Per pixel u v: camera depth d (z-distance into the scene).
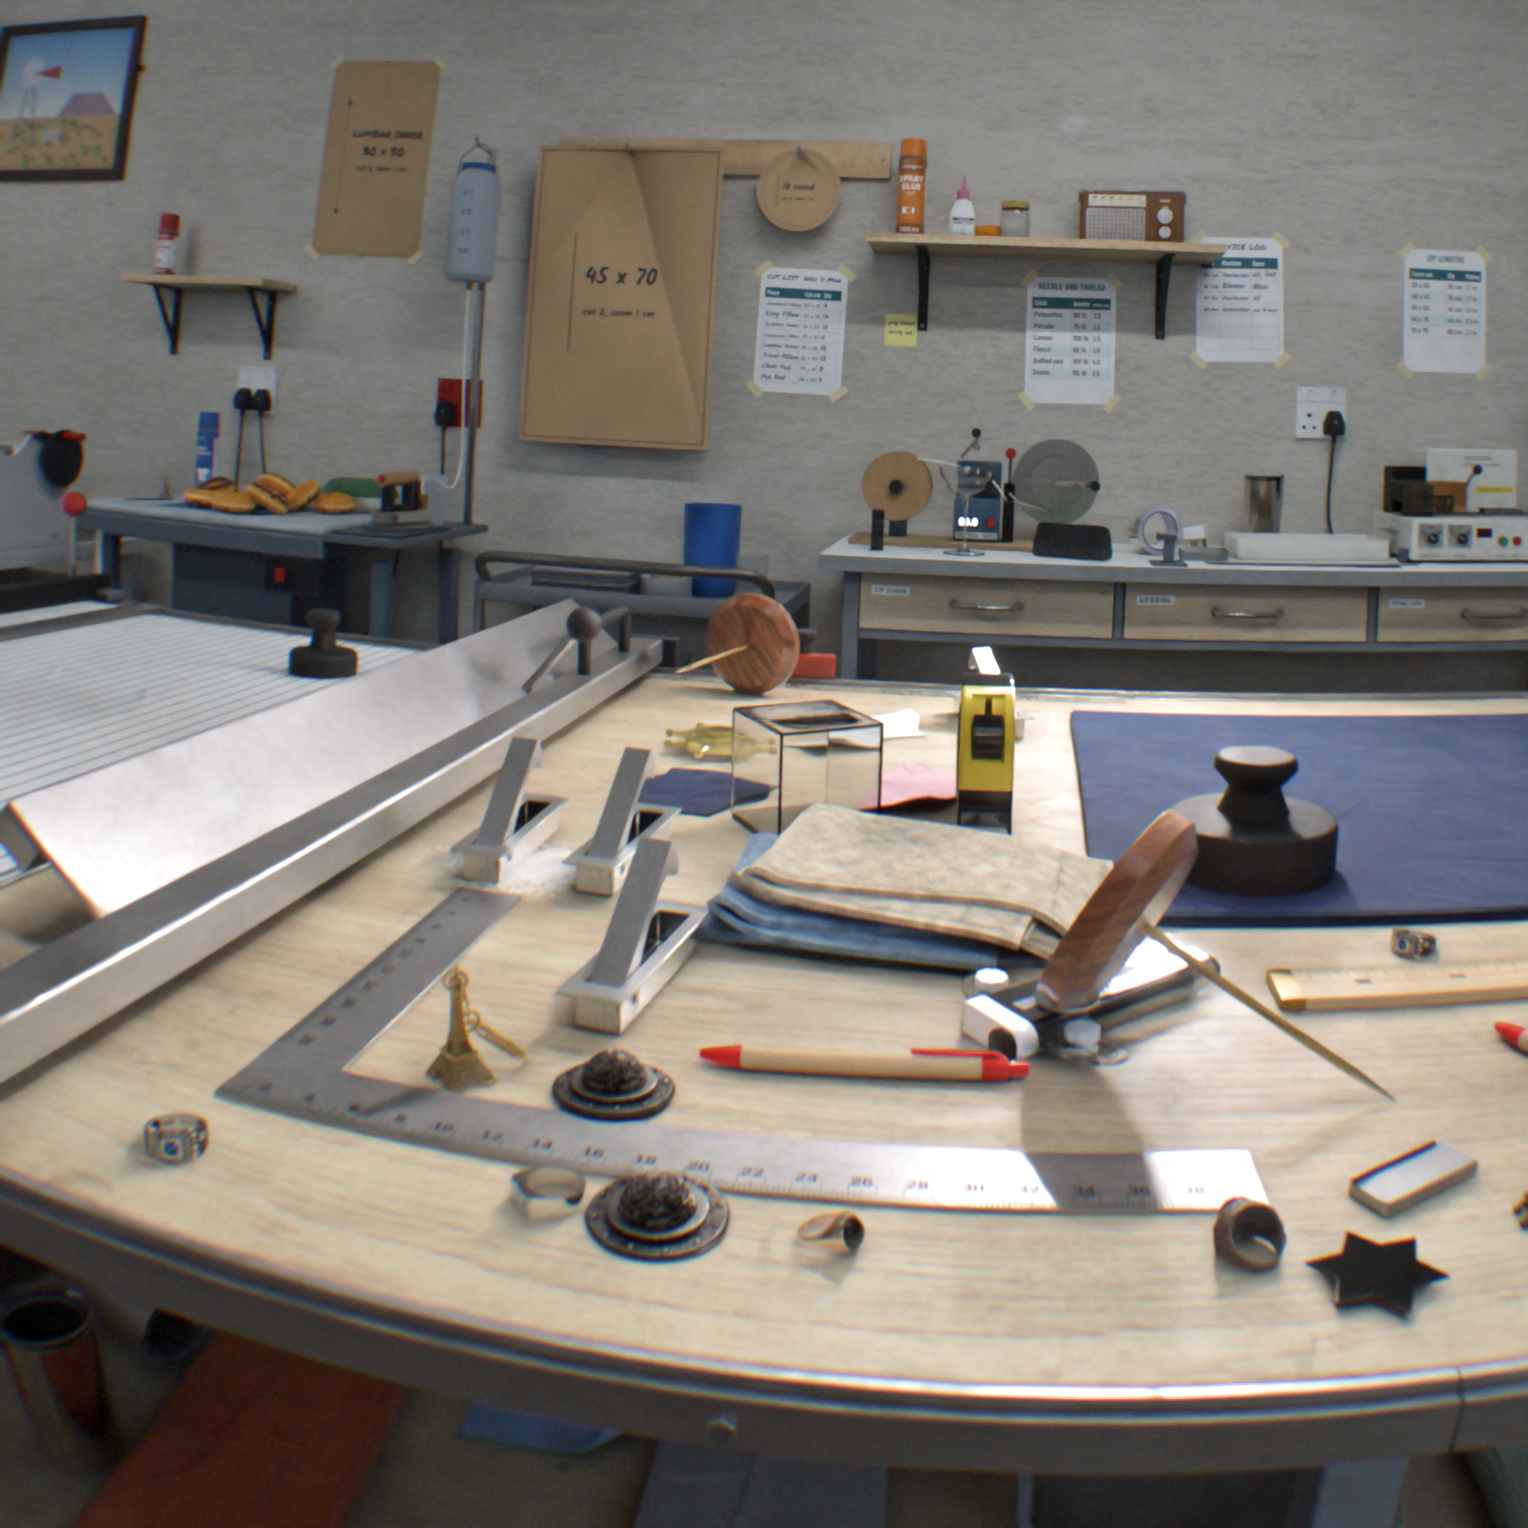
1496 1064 0.458
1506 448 2.786
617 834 0.666
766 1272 0.326
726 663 1.187
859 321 2.882
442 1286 0.296
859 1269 0.331
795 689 1.221
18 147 3.031
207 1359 0.775
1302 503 2.796
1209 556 2.439
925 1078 0.463
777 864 0.622
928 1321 0.306
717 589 2.613
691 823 0.781
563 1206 0.344
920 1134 0.418
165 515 2.383
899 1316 0.308
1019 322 2.866
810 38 2.955
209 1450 0.657
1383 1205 0.355
